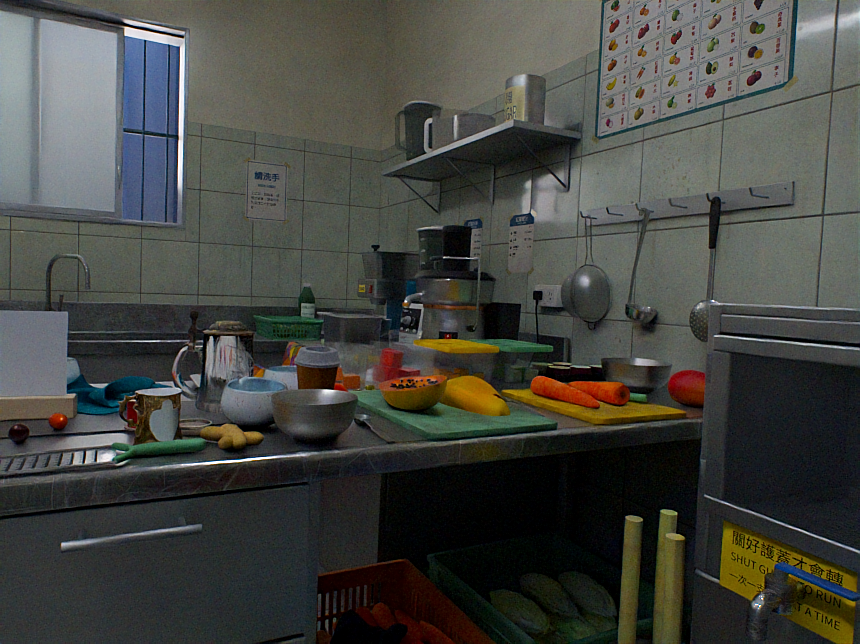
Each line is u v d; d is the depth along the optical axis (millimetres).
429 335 1922
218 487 796
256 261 3112
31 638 721
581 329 1934
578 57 1961
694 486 1556
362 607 1522
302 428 875
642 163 1720
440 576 1602
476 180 2501
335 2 3215
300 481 847
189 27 2902
